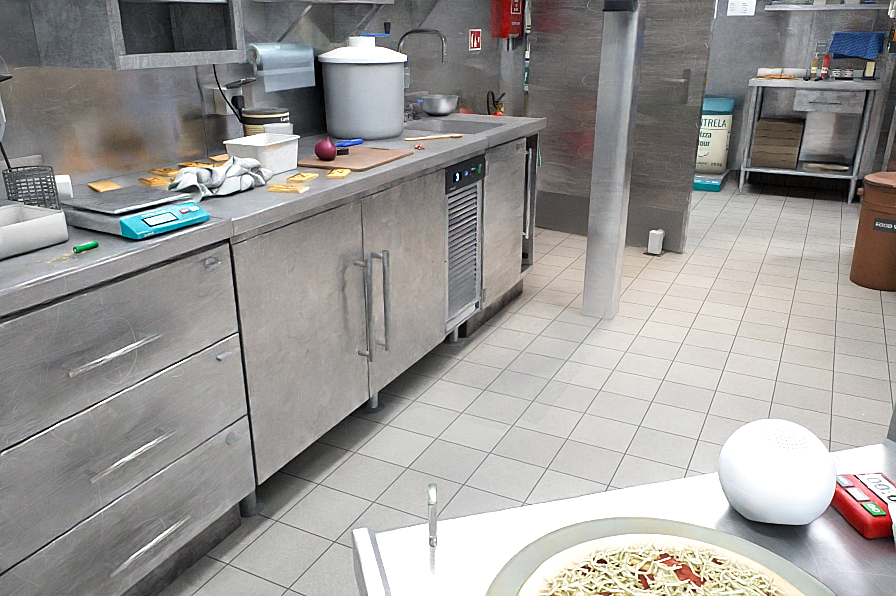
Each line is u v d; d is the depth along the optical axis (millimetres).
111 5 1786
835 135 6120
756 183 6483
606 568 607
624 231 3450
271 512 2147
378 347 2468
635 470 2349
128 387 1567
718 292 3888
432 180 2616
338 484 2276
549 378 2951
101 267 1433
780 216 5394
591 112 4590
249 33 2598
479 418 2654
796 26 5998
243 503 2140
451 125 3484
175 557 1876
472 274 3098
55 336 1387
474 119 3497
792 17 5991
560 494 2230
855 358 3132
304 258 2023
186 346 1690
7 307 1278
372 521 2109
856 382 2925
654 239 4478
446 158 2664
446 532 677
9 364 1315
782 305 3712
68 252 1488
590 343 3272
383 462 2389
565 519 695
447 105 3552
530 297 3815
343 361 2287
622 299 3789
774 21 6056
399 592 606
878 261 3871
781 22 6032
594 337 3334
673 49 4185
